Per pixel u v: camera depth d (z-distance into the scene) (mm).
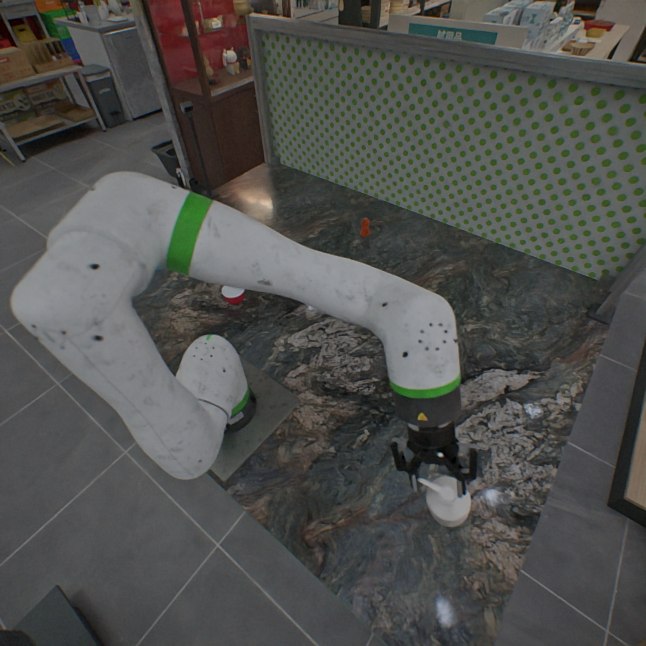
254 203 1686
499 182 1307
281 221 1583
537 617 1255
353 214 1605
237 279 558
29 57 3496
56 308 373
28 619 1194
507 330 1157
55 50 3590
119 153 3763
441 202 1499
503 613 699
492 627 686
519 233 1373
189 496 1542
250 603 1298
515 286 1287
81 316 390
